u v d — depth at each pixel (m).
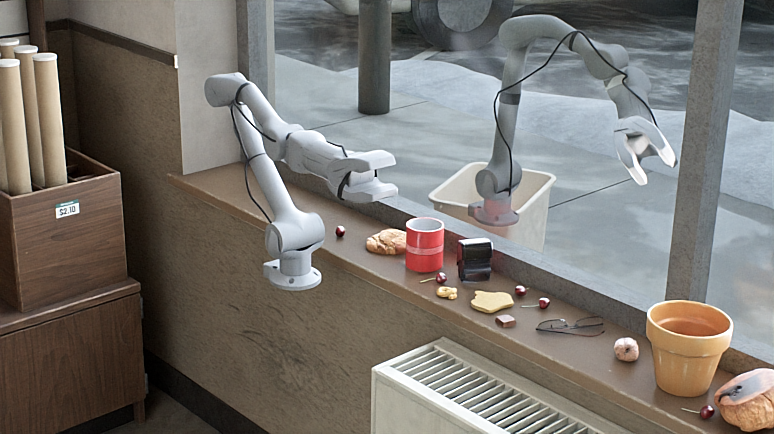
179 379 3.245
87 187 2.860
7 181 2.853
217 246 2.938
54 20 3.213
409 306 2.416
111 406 3.061
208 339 3.081
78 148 3.381
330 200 2.833
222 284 2.962
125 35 3.037
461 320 2.266
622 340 2.097
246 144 2.396
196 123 2.967
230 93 2.386
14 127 2.722
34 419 2.911
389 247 2.528
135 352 3.065
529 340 2.167
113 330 2.998
